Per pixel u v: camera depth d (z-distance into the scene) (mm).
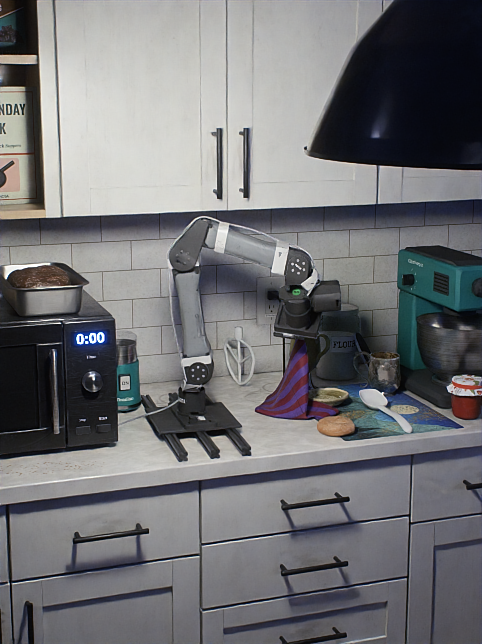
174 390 2836
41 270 2440
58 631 2299
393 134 577
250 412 2651
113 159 2428
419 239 3077
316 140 640
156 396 2783
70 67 2349
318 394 2745
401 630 2575
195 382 2476
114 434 2388
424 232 3077
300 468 2400
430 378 2822
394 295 3087
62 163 2385
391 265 3065
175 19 2410
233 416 2531
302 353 2617
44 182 2401
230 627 2424
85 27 2350
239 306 2940
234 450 2382
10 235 2703
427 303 2879
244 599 2421
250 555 2403
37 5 2321
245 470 2338
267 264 2423
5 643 2258
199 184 2504
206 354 2481
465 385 2561
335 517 2454
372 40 618
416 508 2520
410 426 2506
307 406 2648
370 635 2559
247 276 2930
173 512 2322
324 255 2991
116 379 2365
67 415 2345
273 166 2554
